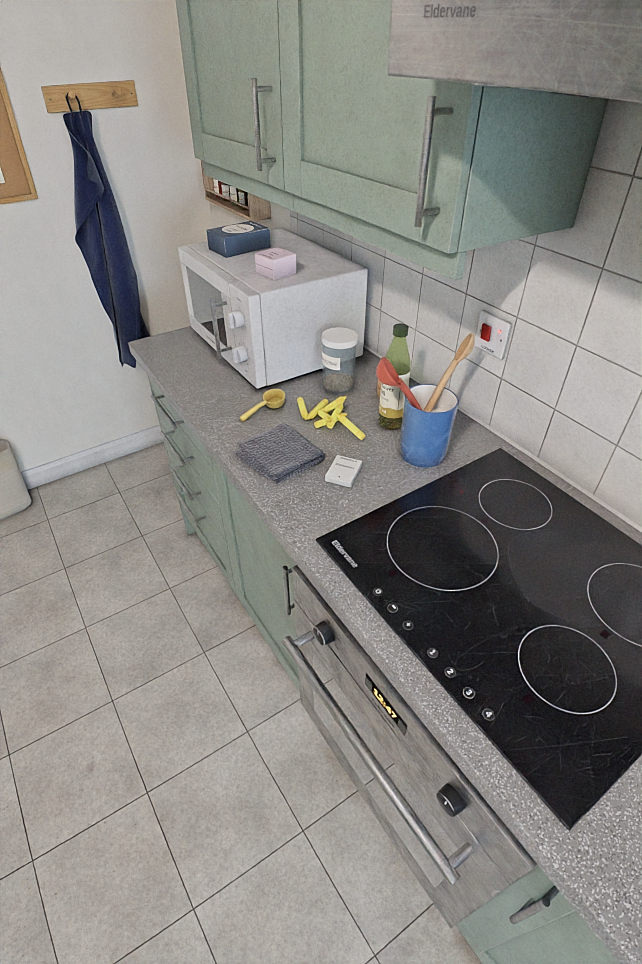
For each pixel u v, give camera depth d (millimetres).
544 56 409
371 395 1374
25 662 1747
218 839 1363
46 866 1300
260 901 1258
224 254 1400
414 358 1409
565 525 1010
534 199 805
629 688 754
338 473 1110
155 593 1978
